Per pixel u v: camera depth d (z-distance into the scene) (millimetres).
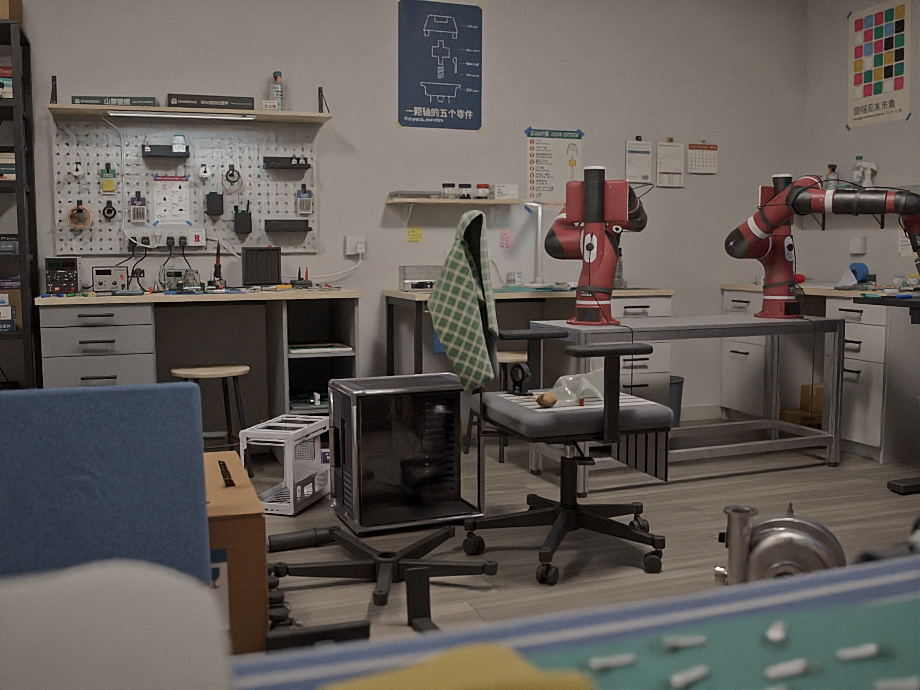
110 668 588
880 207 3238
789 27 4930
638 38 4633
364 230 4263
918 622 1069
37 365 3806
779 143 4978
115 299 3368
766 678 936
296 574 2461
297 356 3652
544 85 4489
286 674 944
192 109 3750
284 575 2450
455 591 2465
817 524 2153
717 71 4805
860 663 965
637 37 4631
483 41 4363
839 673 943
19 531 1843
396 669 956
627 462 2887
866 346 3934
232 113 3811
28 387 3472
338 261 4237
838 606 1125
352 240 4220
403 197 4309
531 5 4426
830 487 3514
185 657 636
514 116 4453
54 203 3791
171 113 3730
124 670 592
